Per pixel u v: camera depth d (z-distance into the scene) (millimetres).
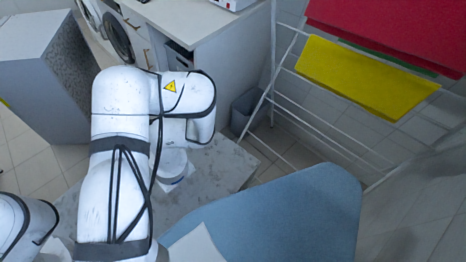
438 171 734
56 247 581
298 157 1442
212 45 960
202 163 756
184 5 1080
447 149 565
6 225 274
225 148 780
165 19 1019
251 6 996
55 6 2743
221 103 1374
